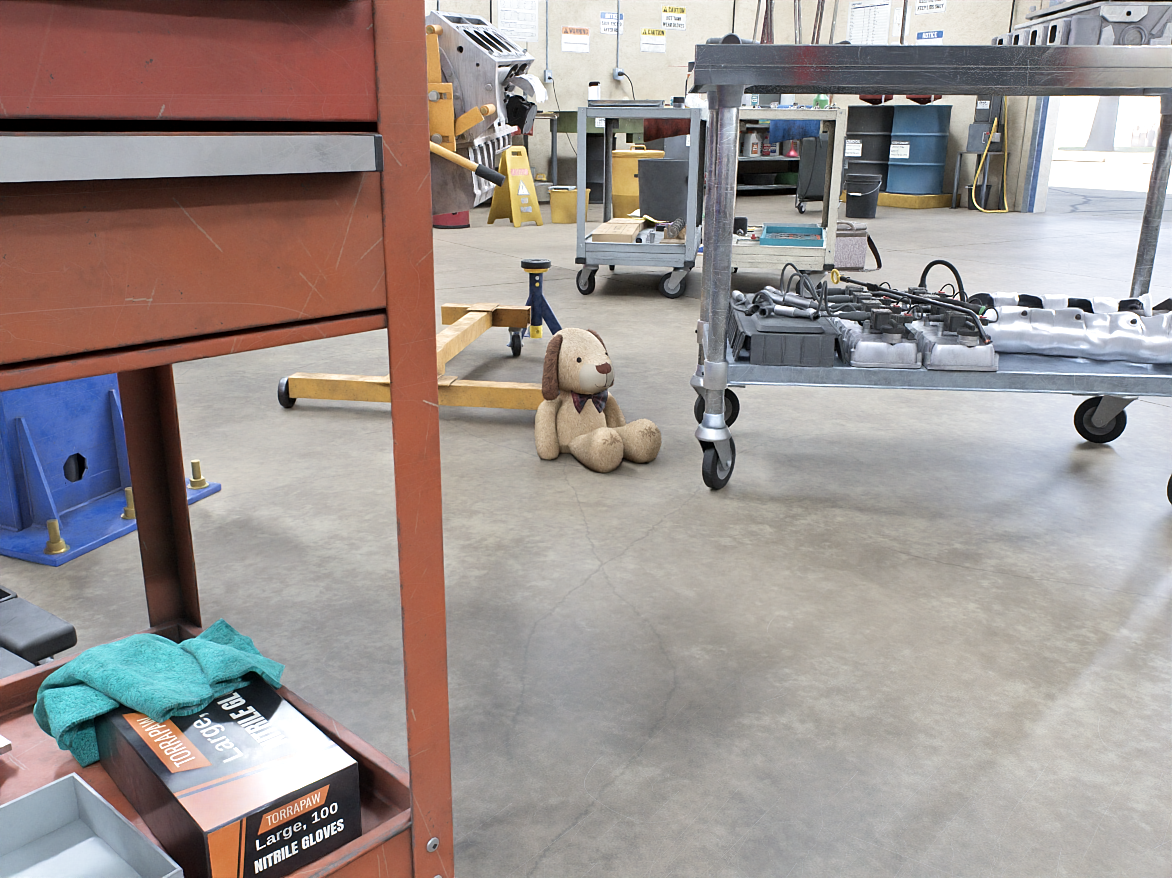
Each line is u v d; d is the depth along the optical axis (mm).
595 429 2398
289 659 1554
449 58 2692
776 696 1466
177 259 560
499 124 2799
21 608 1466
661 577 1847
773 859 1141
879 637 1638
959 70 1908
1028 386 2138
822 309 2295
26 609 1463
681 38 11151
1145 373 2126
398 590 1786
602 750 1336
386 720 1398
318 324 637
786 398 3065
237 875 742
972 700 1461
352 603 1736
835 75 1928
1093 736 1377
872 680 1511
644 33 10877
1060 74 1896
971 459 2519
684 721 1402
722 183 2058
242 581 1815
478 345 3752
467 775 1282
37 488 1981
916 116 10076
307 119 599
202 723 845
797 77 1934
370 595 1766
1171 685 1505
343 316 662
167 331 564
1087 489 2318
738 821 1202
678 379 3281
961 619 1700
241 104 567
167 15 528
